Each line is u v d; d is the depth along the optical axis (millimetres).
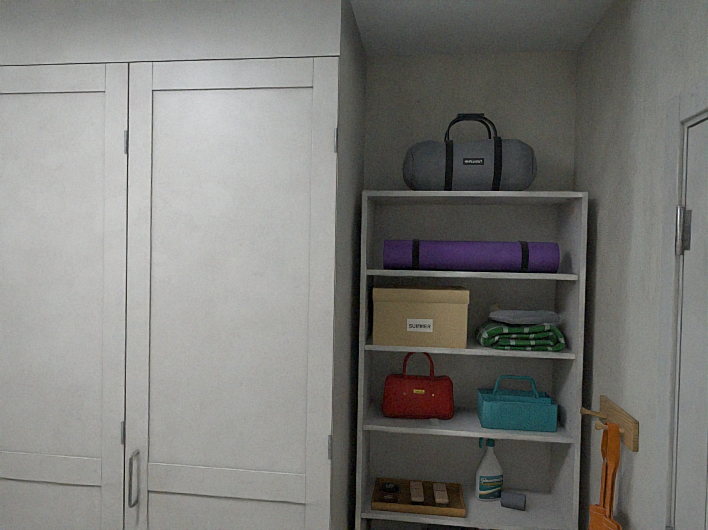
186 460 1620
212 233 1595
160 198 1614
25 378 1687
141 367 1625
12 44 1665
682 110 1189
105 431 1645
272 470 1584
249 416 1591
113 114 1621
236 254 1586
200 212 1598
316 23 1536
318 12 1535
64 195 1656
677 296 1212
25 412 1689
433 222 2141
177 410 1621
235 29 1569
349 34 1704
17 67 1660
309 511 1563
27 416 1688
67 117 1650
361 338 1868
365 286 1867
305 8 1540
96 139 1638
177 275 1612
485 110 2132
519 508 1933
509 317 1829
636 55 1493
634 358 1457
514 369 2110
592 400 1802
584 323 1910
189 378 1613
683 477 1174
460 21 1849
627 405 1498
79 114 1644
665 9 1317
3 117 1679
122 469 1640
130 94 1612
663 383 1250
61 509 1679
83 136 1644
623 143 1575
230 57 1572
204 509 1615
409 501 1982
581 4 1707
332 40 1531
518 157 1839
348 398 1885
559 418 1981
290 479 1569
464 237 2126
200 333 1606
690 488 1143
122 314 1630
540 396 2023
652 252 1359
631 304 1487
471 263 1855
